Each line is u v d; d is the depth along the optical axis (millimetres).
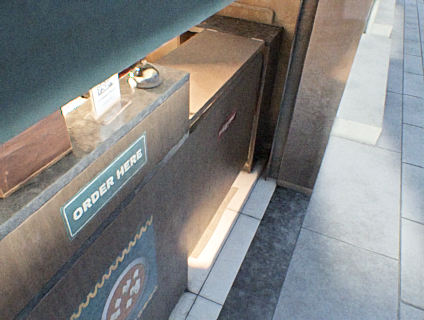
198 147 1367
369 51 3978
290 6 1967
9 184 594
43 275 680
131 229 976
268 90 2171
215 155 1614
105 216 828
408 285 1813
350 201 2274
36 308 690
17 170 600
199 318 1606
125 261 1000
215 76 1475
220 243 1945
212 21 2042
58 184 643
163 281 1371
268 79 2075
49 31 362
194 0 649
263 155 2599
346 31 1653
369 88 3230
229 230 2021
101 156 742
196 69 1517
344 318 1651
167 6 569
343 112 2851
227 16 2138
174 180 1166
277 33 1951
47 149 645
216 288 1730
